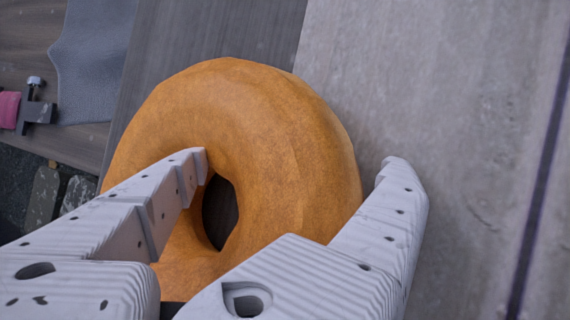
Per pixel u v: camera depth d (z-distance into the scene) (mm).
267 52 147
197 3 168
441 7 114
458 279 104
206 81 111
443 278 106
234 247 100
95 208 79
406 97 116
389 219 74
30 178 1830
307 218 88
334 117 102
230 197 148
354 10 128
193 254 121
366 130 121
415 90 115
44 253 63
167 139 118
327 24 132
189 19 170
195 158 107
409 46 117
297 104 98
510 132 101
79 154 468
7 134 561
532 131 99
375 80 121
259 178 94
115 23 455
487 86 105
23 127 515
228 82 106
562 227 94
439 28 113
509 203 100
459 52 110
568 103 96
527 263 96
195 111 111
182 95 114
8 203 1905
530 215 97
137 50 185
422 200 81
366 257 63
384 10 123
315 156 91
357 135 122
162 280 113
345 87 126
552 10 100
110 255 69
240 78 106
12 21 591
